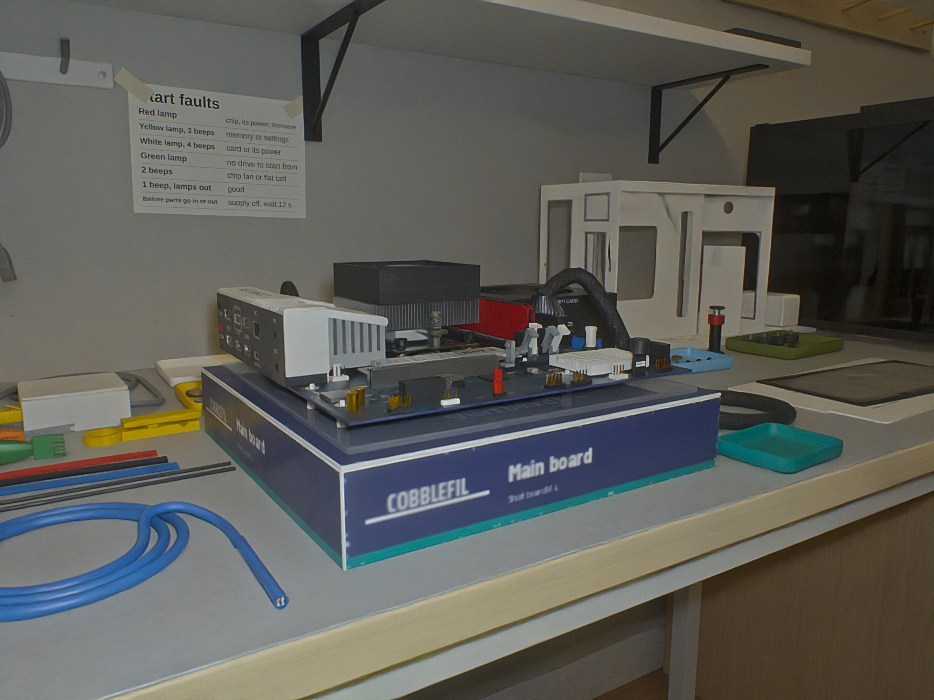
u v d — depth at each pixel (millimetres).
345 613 300
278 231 934
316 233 962
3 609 292
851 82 1550
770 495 441
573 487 411
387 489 342
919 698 1043
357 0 755
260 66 890
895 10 1569
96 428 568
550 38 918
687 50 979
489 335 561
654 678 1463
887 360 846
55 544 364
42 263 798
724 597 1330
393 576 332
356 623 296
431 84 1019
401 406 363
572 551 358
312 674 288
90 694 248
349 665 297
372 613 301
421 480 352
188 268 881
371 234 1004
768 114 1419
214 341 911
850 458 501
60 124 787
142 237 848
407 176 1020
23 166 775
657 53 997
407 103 1003
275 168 918
